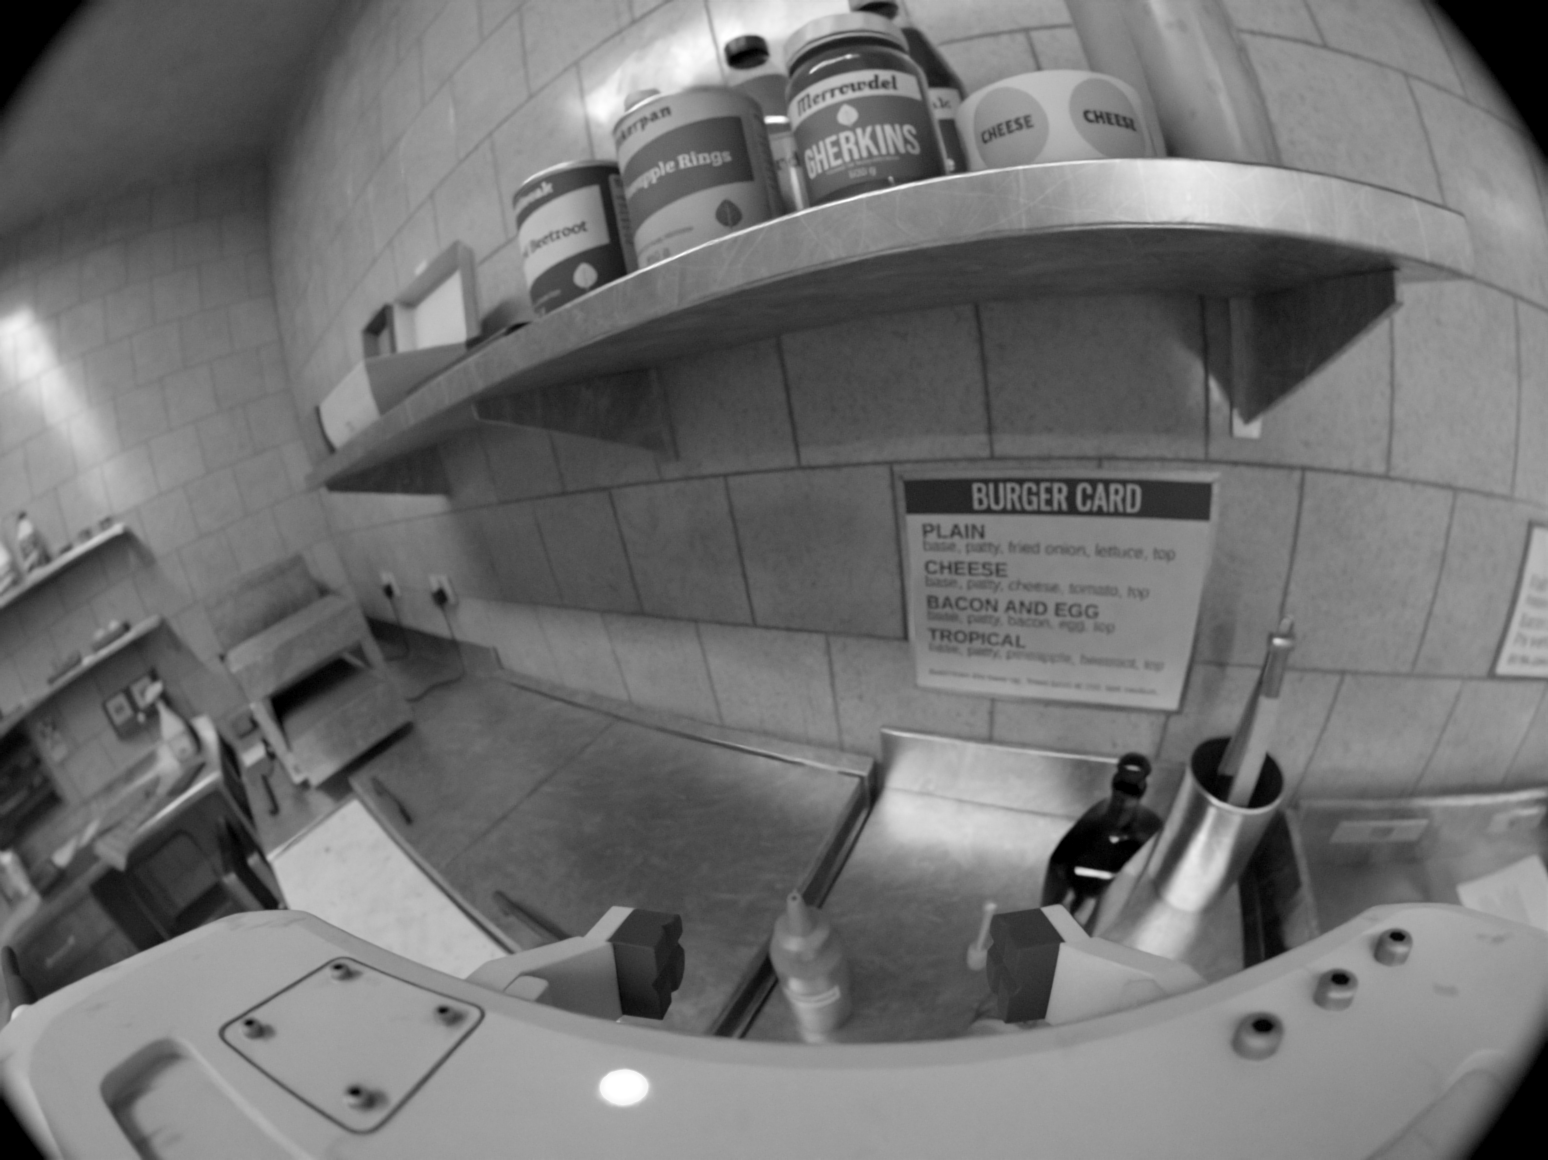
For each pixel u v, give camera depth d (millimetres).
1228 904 355
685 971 430
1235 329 279
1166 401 343
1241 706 396
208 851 1106
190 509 1110
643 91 348
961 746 585
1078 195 135
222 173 844
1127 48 146
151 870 873
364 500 1272
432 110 559
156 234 712
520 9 405
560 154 509
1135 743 480
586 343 280
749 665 727
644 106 219
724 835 595
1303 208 86
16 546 481
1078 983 65
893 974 428
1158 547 392
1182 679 422
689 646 774
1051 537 446
